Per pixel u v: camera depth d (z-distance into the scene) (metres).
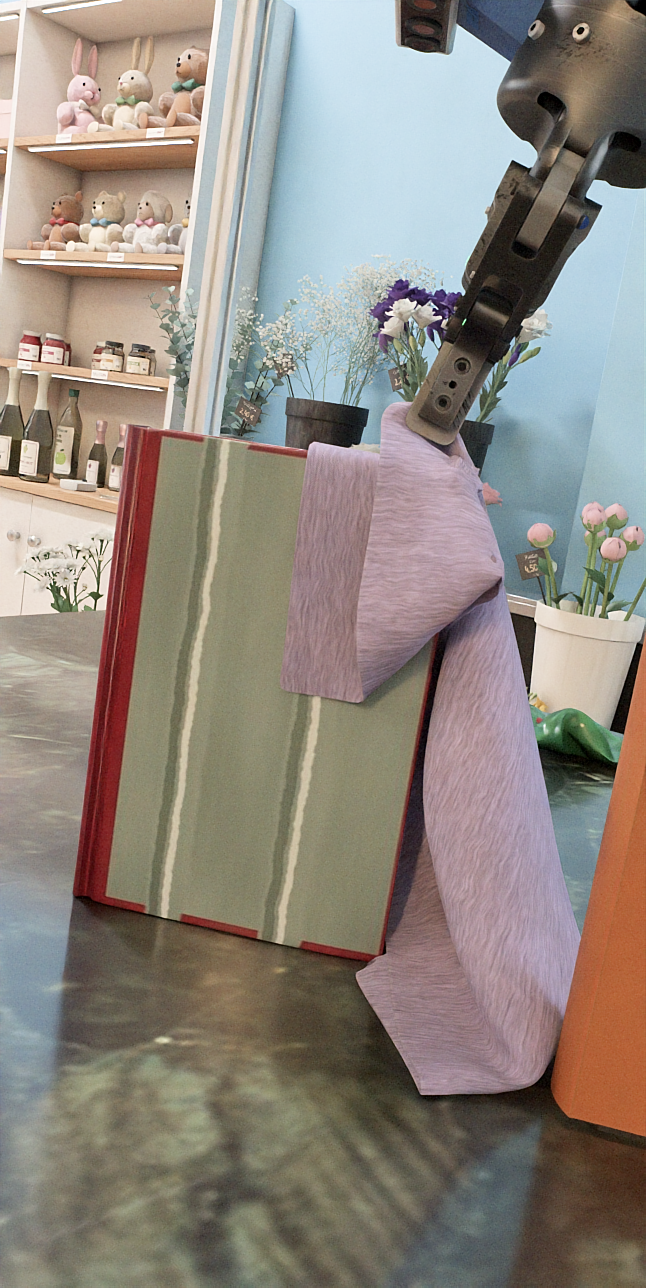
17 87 3.098
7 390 3.305
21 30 3.073
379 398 2.751
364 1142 0.336
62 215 3.179
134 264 2.882
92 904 0.467
